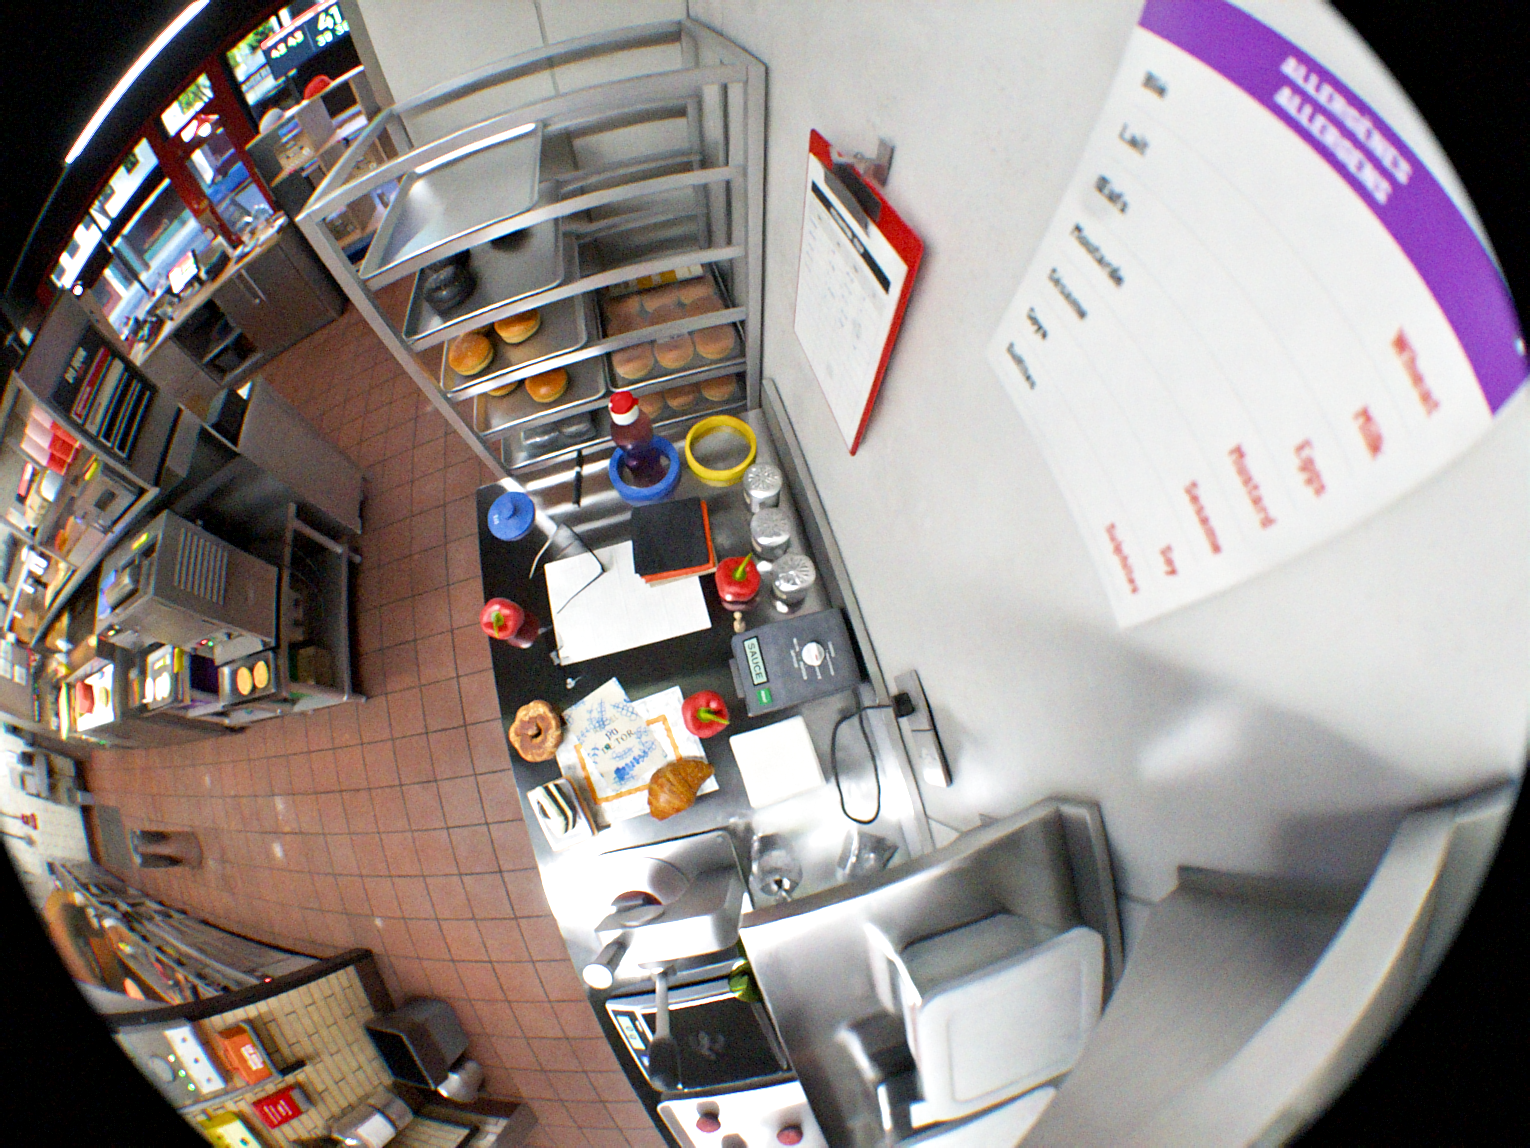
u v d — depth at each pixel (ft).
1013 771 1.378
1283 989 0.173
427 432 7.044
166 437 2.412
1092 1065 0.304
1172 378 0.547
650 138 3.014
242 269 5.386
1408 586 0.201
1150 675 0.752
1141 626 0.765
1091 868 0.899
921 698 2.033
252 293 6.160
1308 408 0.321
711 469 3.402
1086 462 0.809
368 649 5.836
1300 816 0.358
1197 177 0.335
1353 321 0.206
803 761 2.706
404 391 7.377
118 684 2.594
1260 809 0.452
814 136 1.236
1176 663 0.678
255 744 5.175
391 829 4.989
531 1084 3.683
